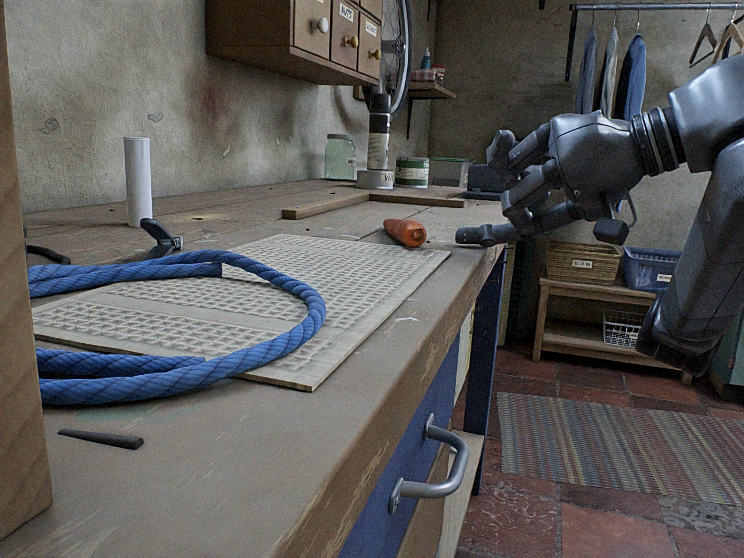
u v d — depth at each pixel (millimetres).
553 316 2966
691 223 2661
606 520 1516
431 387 467
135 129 898
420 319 351
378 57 1384
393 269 473
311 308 324
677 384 2453
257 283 407
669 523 1512
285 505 166
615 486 1671
